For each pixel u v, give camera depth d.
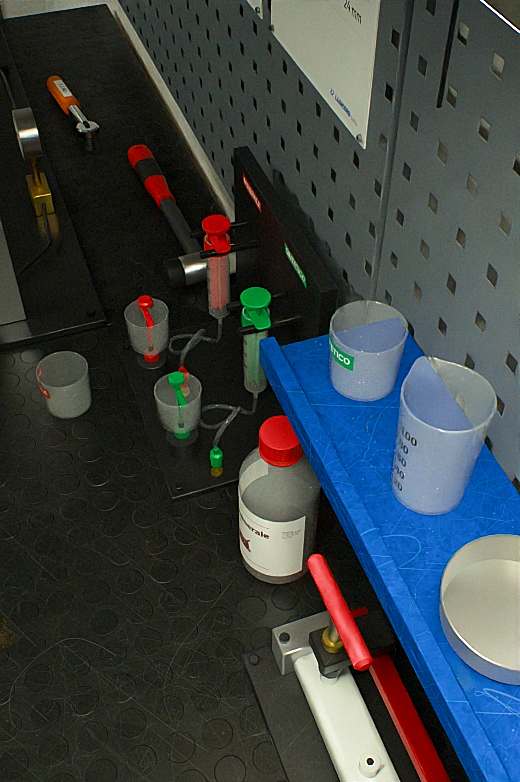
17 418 0.921
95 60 1.427
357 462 0.583
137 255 1.100
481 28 0.479
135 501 0.852
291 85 0.773
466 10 0.488
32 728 0.705
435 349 0.633
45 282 1.050
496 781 0.436
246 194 0.853
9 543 0.820
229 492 0.860
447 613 0.507
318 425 0.588
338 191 0.731
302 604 0.780
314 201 0.791
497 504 0.561
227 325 1.005
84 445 0.898
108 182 1.203
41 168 1.207
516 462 0.563
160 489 0.862
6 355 0.982
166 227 1.138
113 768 0.685
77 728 0.706
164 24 1.250
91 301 1.028
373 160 0.652
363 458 0.585
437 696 0.473
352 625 0.607
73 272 1.062
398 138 0.605
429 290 0.618
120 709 0.716
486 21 0.473
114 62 1.424
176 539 0.824
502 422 0.567
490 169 0.505
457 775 0.683
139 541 0.822
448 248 0.577
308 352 0.651
